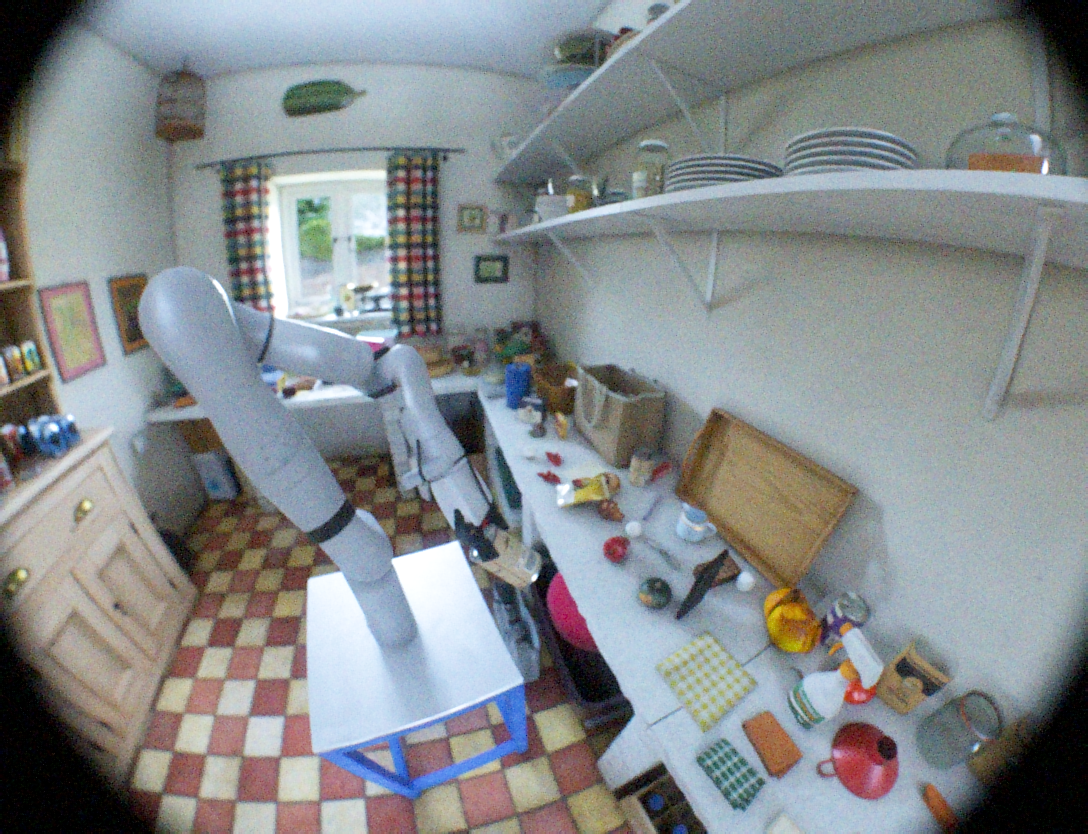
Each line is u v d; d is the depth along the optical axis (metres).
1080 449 0.157
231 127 1.258
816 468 0.601
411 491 1.927
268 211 1.503
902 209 0.275
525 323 2.347
